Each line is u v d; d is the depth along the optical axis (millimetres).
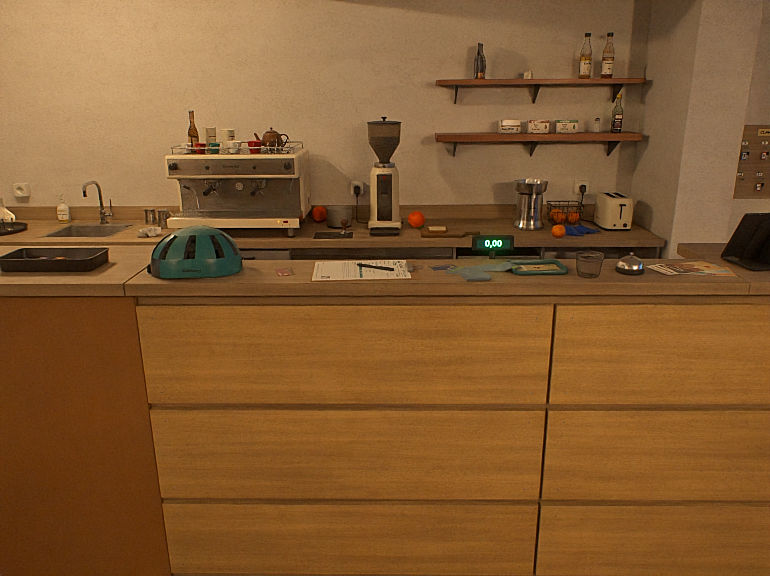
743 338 1927
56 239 3536
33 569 2244
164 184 4008
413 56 3752
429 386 1994
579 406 2033
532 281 1841
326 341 1954
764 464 2058
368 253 3495
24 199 4053
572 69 3759
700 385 1977
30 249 2097
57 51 3778
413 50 3742
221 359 1978
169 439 2068
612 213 3592
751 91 3334
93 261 1979
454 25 3697
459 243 3446
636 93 3793
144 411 2045
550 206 3949
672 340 1933
